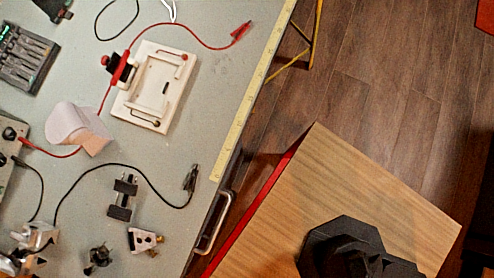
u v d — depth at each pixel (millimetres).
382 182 672
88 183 536
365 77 1363
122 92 546
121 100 543
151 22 586
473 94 1335
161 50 555
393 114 1330
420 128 1315
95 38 586
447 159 1286
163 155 540
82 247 516
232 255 657
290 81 1369
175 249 512
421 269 633
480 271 1060
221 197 886
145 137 547
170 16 582
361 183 674
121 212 506
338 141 692
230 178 937
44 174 541
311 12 1427
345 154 686
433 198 1258
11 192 537
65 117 454
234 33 568
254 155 1318
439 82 1350
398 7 1424
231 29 578
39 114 562
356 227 649
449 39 1388
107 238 518
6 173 520
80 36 588
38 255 514
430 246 642
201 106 553
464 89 1340
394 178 673
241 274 649
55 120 456
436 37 1391
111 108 558
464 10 1417
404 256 641
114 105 542
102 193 532
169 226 519
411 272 584
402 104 1337
